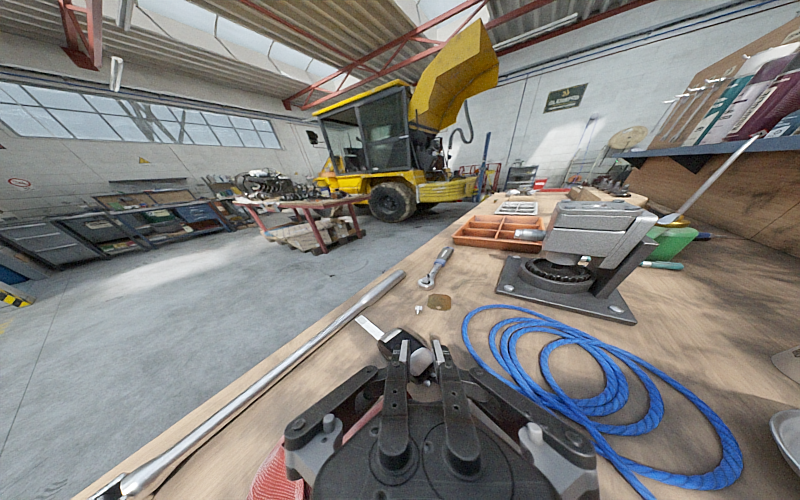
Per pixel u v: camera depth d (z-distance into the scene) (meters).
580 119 4.709
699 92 0.658
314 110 7.201
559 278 0.282
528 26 4.027
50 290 2.079
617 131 4.533
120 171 4.199
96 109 3.822
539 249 0.420
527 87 4.827
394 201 3.424
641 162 0.935
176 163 4.816
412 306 0.300
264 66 4.516
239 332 1.237
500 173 6.292
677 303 0.261
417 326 0.260
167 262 2.617
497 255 0.445
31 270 2.329
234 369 0.987
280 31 3.533
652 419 0.146
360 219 4.225
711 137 0.486
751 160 0.463
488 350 0.218
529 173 5.770
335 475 0.064
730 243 0.406
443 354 0.146
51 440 0.758
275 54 4.538
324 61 4.480
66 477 0.652
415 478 0.063
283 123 6.489
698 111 0.690
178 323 1.373
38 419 0.836
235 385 0.204
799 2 2.899
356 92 6.344
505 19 3.080
